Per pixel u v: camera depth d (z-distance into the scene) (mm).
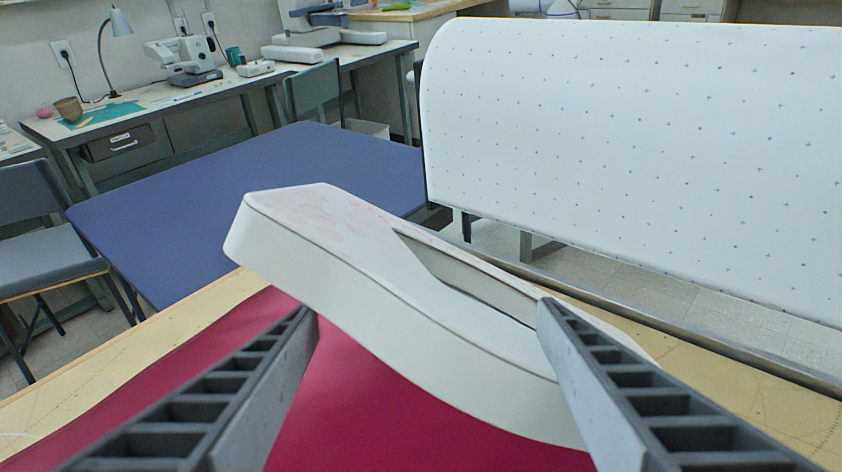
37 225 2120
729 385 420
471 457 385
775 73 367
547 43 488
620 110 440
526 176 539
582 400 119
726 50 393
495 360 141
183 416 106
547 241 2237
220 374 117
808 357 1528
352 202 258
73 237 1677
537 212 553
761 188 388
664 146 425
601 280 1958
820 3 3455
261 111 2996
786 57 367
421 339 145
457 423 414
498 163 557
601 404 106
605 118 450
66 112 1921
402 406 434
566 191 514
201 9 2548
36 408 472
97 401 473
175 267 1021
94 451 88
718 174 405
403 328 148
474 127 556
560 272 2029
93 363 520
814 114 351
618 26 463
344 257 158
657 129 423
